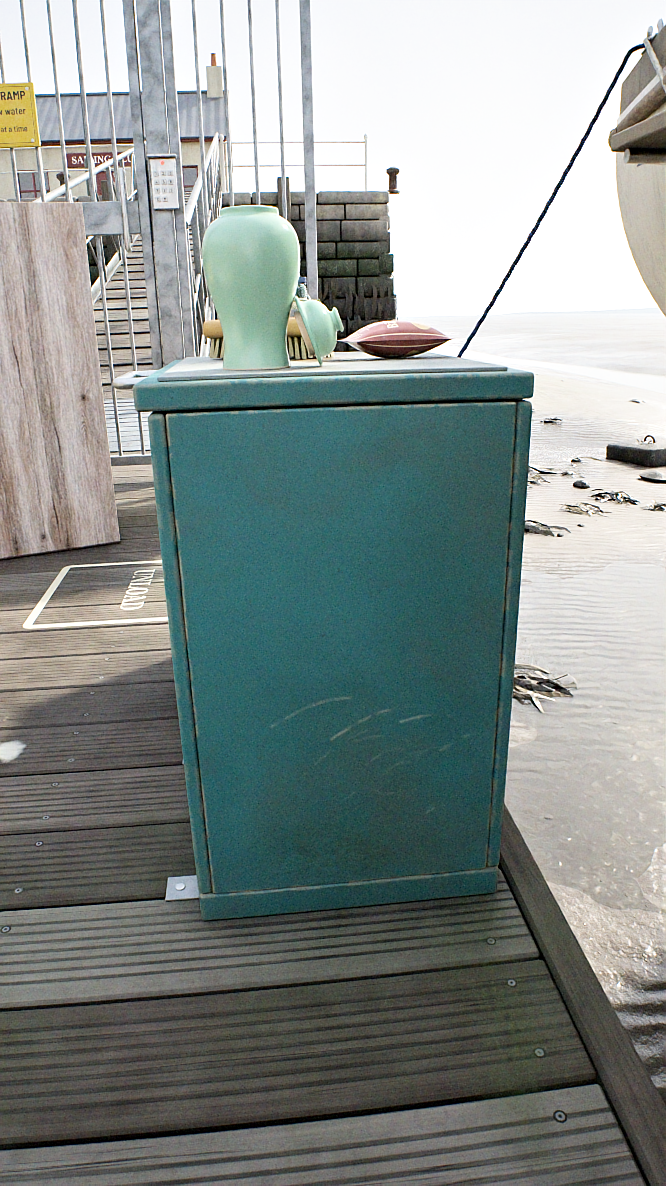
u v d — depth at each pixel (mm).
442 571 739
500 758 824
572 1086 671
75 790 1115
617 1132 619
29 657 1566
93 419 2201
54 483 2210
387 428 684
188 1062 694
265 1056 699
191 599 722
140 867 953
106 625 1719
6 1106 651
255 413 667
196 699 760
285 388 662
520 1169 594
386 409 678
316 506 703
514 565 745
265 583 724
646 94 1666
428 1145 616
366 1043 710
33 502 2201
